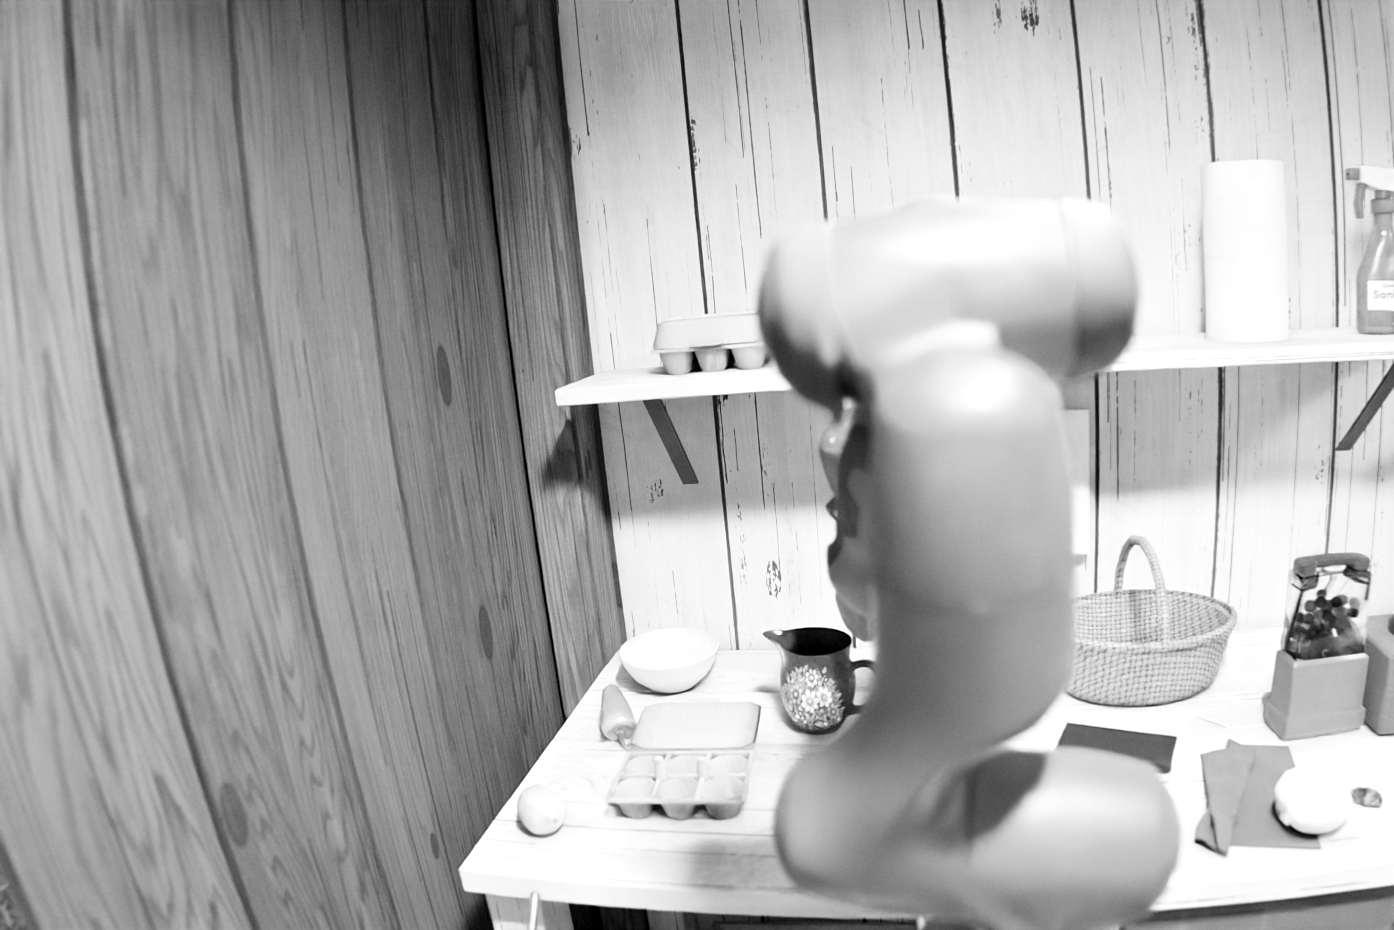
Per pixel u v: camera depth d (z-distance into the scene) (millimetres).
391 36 1006
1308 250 1141
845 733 519
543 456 1343
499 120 1242
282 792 765
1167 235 1180
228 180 735
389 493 993
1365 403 1168
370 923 873
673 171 1300
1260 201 981
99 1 569
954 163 1222
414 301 1063
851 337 453
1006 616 408
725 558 1419
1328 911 729
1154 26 1118
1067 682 443
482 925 1117
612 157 1312
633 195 1319
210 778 675
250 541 757
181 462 676
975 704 426
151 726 619
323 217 880
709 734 1136
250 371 767
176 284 673
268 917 719
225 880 674
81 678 557
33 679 515
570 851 918
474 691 1163
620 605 1477
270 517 787
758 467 1375
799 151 1258
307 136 850
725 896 835
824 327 454
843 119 1236
